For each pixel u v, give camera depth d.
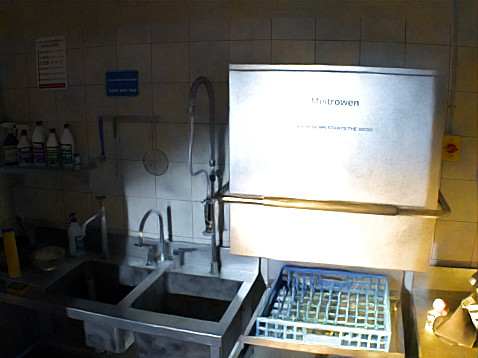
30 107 2.501
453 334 1.612
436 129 1.289
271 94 1.400
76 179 2.530
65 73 2.381
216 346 1.799
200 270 2.352
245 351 1.846
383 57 1.936
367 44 1.941
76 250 2.491
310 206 1.378
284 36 2.032
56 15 2.313
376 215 1.404
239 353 1.745
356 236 1.438
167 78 2.234
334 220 1.445
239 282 2.233
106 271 2.446
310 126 1.392
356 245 1.445
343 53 1.980
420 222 1.370
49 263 2.253
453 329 1.610
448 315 1.844
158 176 2.382
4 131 2.581
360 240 1.438
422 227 1.372
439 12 1.816
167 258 2.366
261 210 1.504
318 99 1.364
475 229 2.005
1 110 2.537
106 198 2.504
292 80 1.371
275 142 1.434
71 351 2.897
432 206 1.348
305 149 1.414
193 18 2.122
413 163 1.333
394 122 1.319
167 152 2.334
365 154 1.367
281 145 1.432
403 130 1.317
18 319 2.781
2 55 2.472
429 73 1.254
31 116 2.514
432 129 1.292
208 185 2.141
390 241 1.411
